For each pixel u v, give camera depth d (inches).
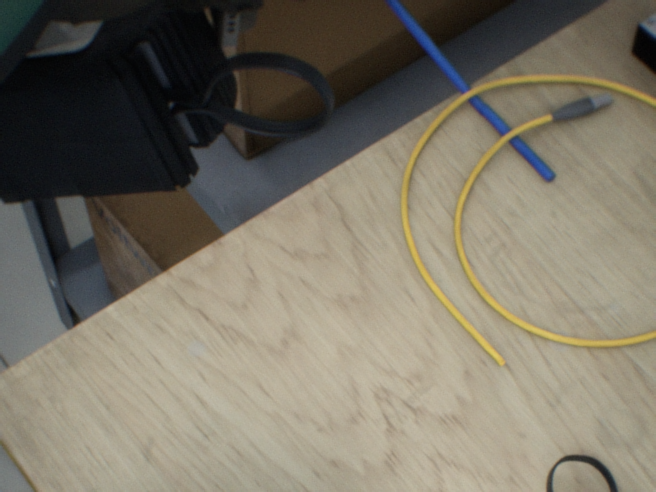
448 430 30.04
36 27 10.07
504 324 31.12
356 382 30.52
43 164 19.79
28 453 29.82
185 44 19.20
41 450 29.85
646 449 29.85
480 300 31.38
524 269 31.71
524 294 31.44
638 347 30.88
